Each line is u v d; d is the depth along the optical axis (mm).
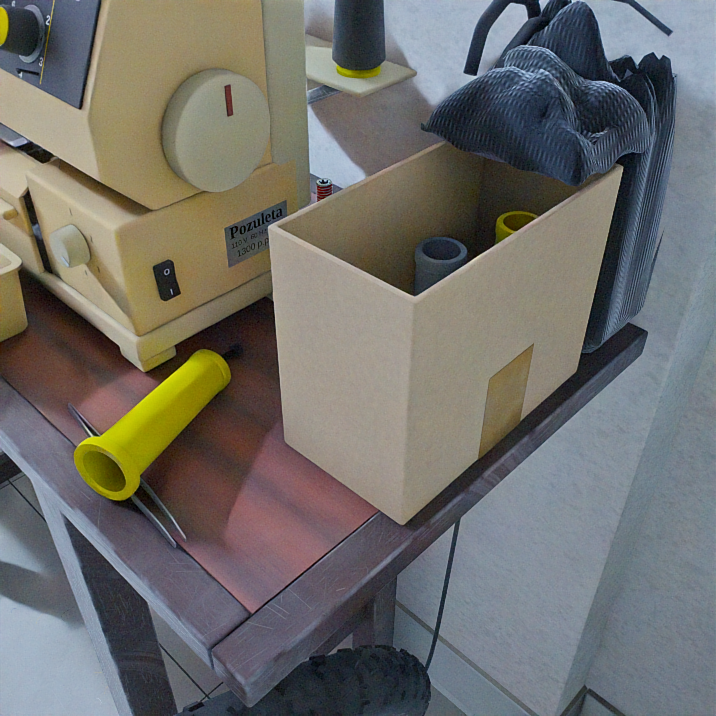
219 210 563
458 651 1125
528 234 434
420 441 448
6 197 596
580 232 485
